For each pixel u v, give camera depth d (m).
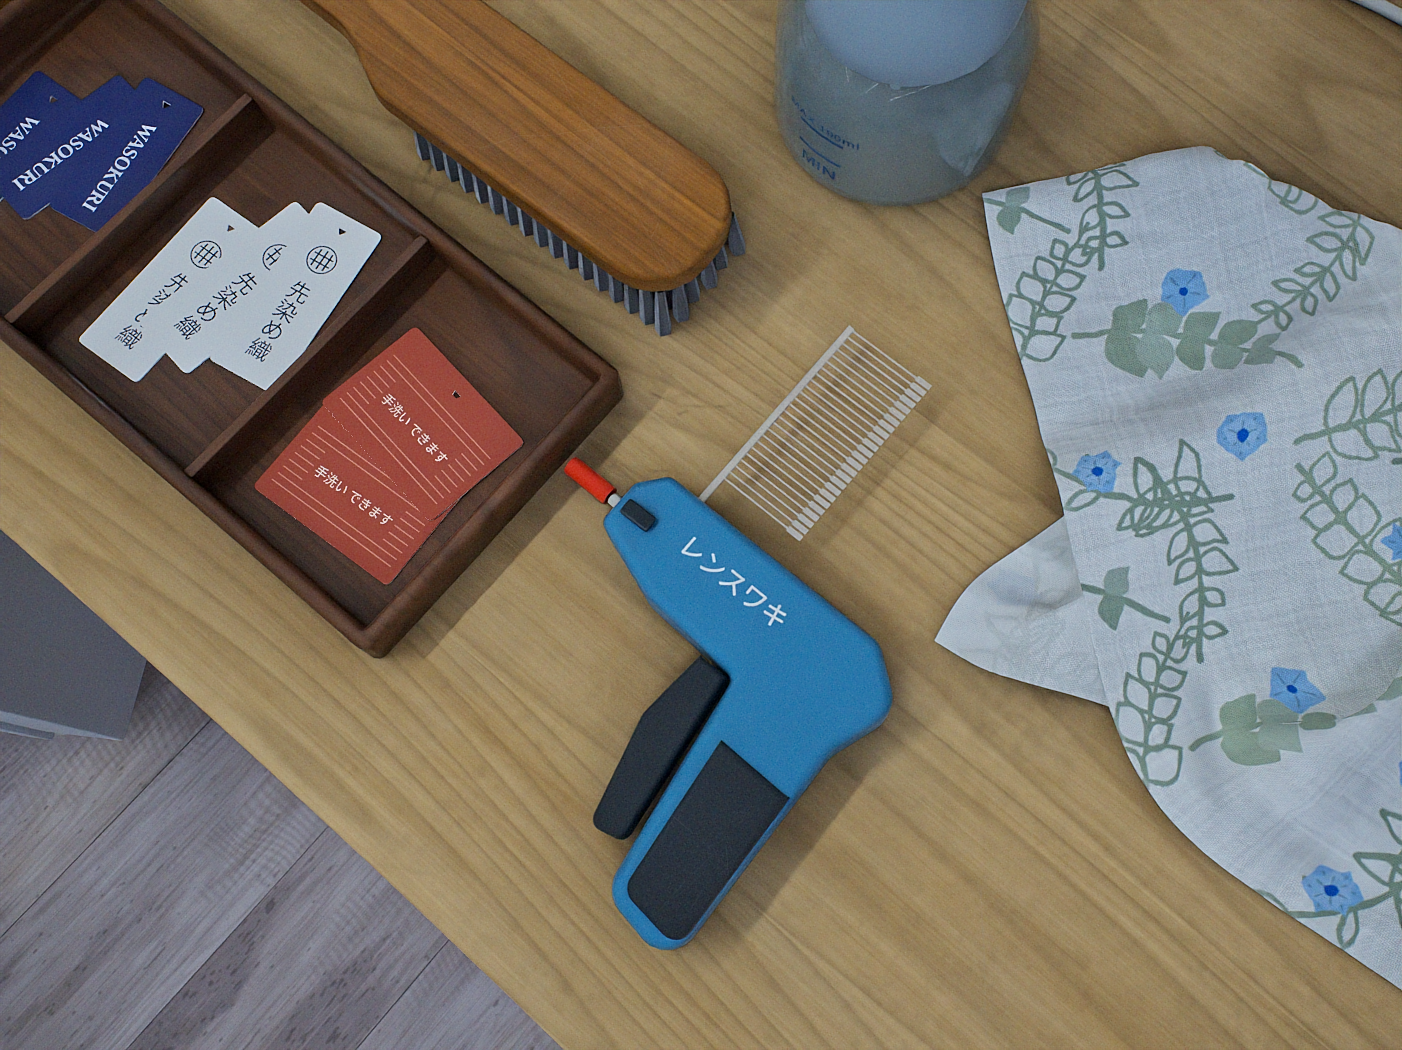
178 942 1.232
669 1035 0.446
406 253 0.502
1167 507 0.470
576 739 0.472
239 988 1.220
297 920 1.233
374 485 0.492
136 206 0.509
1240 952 0.449
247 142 0.531
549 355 0.505
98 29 0.545
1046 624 0.464
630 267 0.473
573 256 0.512
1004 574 0.481
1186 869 0.456
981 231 0.519
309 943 1.228
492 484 0.492
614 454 0.499
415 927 1.229
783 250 0.519
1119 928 0.451
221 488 0.494
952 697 0.472
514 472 0.475
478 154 0.486
